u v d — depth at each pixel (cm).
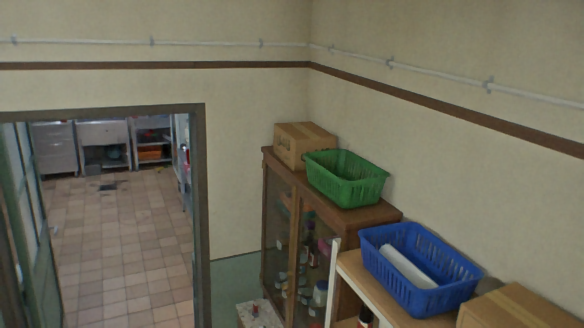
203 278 240.8
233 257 245.4
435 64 137.7
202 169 217.3
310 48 219.4
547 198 106.5
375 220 155.6
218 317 255.9
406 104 153.2
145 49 186.6
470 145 127.7
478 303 101.1
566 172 101.3
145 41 183.4
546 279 109.0
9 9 161.2
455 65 129.9
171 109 200.0
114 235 482.0
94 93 183.9
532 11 105.0
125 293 388.3
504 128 114.4
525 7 106.6
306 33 216.6
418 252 145.3
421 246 144.1
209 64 199.5
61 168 612.4
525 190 112.0
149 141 666.4
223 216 233.0
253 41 206.1
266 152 219.8
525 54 107.9
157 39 187.2
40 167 601.1
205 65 198.9
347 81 189.1
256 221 243.5
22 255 215.1
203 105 205.9
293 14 210.1
